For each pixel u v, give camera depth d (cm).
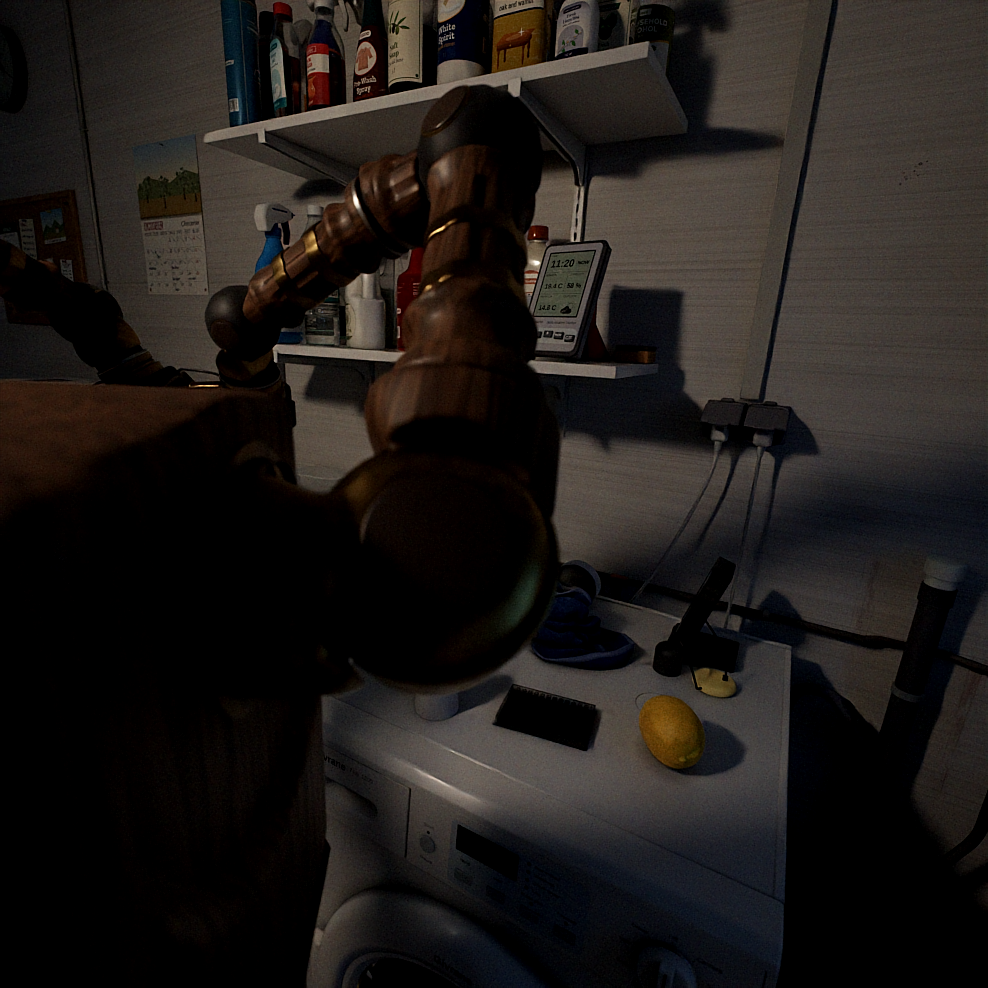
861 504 94.0
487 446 24.9
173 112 153.2
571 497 120.1
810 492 97.4
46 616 11.4
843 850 108.3
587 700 79.6
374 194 42.8
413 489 22.2
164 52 149.8
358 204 44.1
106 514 12.8
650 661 90.3
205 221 156.6
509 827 59.2
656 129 92.1
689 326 101.0
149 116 158.2
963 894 99.6
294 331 121.3
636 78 74.8
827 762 106.1
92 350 63.7
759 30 86.6
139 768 15.6
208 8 139.1
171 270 167.9
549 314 88.9
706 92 91.8
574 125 92.0
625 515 115.0
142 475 15.8
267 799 28.0
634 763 67.9
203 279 161.7
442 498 22.1
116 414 19.0
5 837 12.3
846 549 96.6
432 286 30.8
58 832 12.5
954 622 91.3
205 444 19.9
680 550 111.0
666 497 110.0
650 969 51.2
